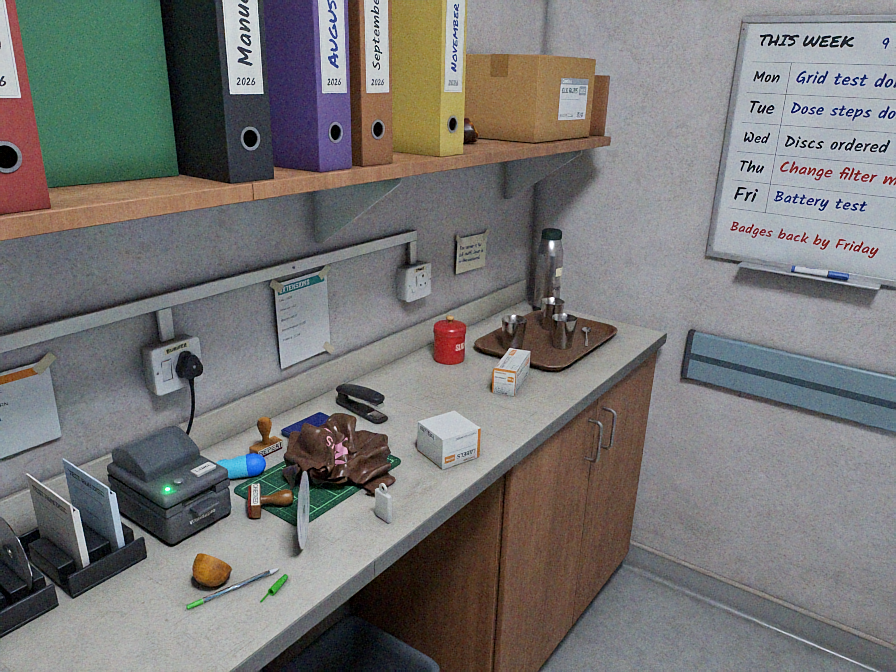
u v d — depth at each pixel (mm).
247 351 1414
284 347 1483
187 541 1094
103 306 1140
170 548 1077
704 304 2014
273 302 1440
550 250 2106
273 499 1170
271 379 1486
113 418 1202
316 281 1515
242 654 885
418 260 1813
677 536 2283
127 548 1021
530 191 2209
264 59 965
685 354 2067
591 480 1863
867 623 1992
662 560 2340
